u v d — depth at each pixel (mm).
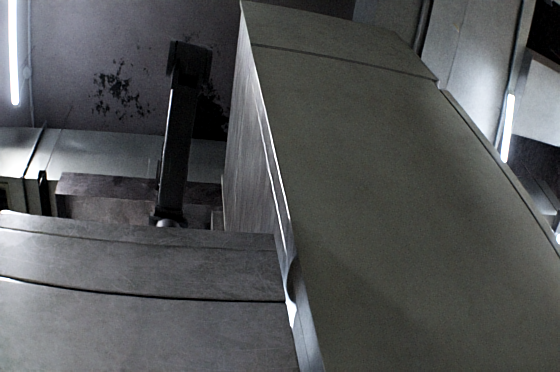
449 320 690
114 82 2588
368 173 977
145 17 2449
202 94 2763
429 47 2268
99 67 2518
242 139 1479
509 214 999
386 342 632
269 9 1774
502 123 2618
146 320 568
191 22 2531
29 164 2106
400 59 1686
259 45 1422
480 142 1283
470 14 2213
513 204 1043
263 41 1460
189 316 593
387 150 1080
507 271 823
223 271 671
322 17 1862
